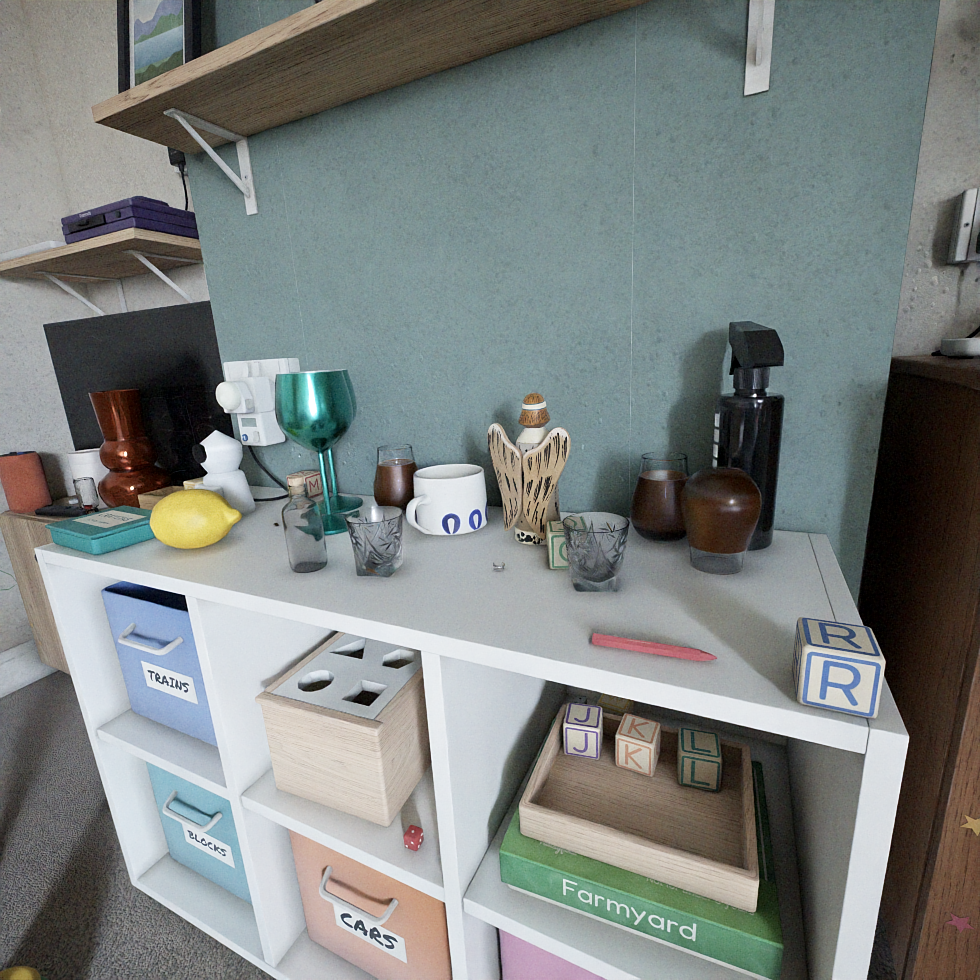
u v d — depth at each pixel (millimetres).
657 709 706
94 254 1161
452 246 699
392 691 582
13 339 1397
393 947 623
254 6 739
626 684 348
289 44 575
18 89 1374
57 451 1502
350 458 870
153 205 1077
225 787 625
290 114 735
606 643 378
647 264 601
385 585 506
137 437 1202
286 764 598
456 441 772
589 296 638
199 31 684
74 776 1116
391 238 736
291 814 582
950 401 533
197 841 780
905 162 485
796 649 325
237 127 766
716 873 413
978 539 452
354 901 636
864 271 517
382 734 538
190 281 1351
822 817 398
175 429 1260
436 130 669
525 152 629
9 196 1371
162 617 666
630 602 445
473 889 489
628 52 558
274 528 705
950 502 516
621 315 627
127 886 870
